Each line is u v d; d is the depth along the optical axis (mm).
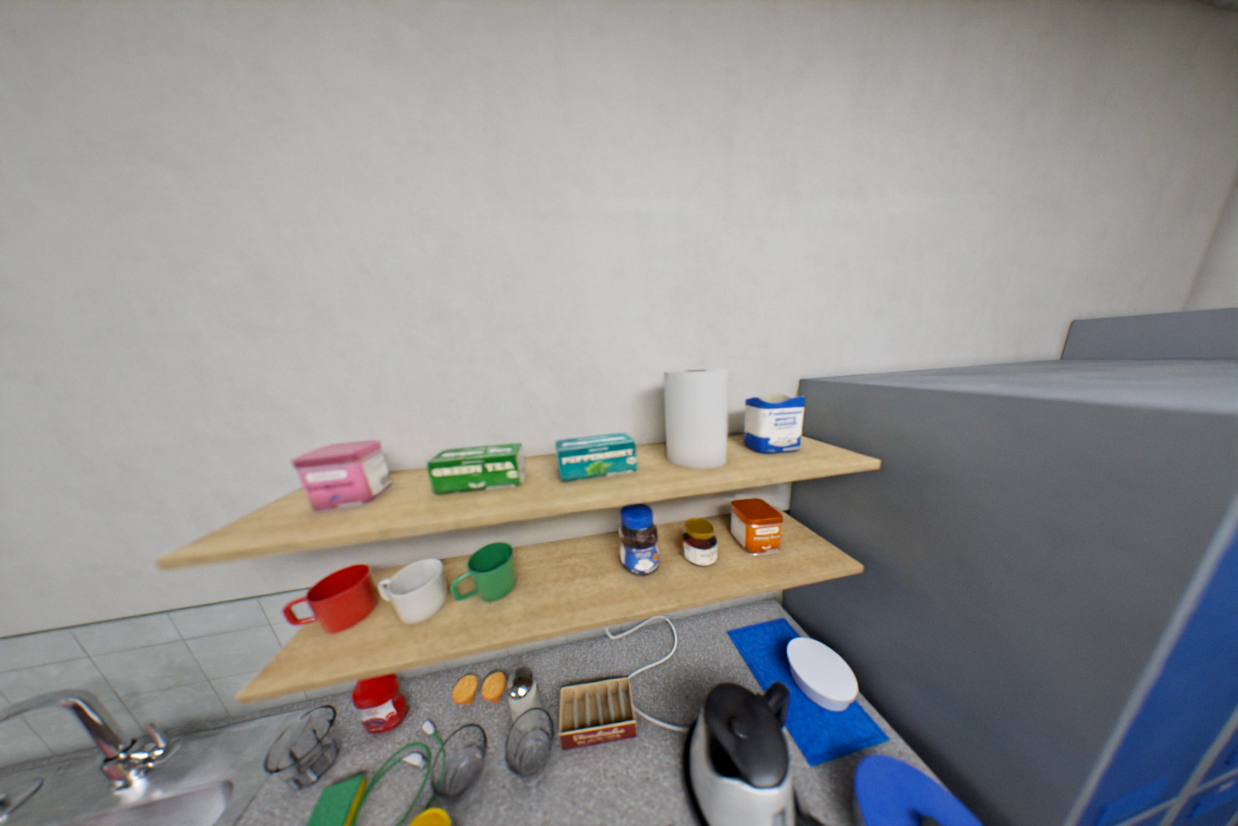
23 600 481
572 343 547
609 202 502
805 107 524
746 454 525
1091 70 611
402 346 496
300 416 492
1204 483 249
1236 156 742
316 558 553
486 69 430
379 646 416
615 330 556
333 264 451
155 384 446
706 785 404
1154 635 280
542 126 459
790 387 659
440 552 596
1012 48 569
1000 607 383
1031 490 344
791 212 565
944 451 419
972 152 605
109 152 380
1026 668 367
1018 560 361
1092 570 309
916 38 532
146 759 496
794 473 440
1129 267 765
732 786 367
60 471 449
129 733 559
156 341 434
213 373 456
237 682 575
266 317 452
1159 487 268
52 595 487
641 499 400
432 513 374
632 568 519
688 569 532
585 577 527
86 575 489
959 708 442
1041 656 353
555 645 700
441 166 448
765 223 560
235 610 541
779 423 503
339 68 401
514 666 657
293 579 554
